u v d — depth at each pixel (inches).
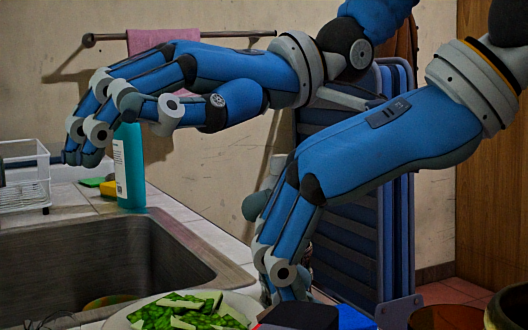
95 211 51.18
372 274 84.88
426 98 20.25
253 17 97.59
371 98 81.17
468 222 119.73
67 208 52.85
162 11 90.61
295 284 20.80
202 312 25.60
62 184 64.59
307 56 27.51
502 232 111.84
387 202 81.16
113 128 22.84
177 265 41.70
